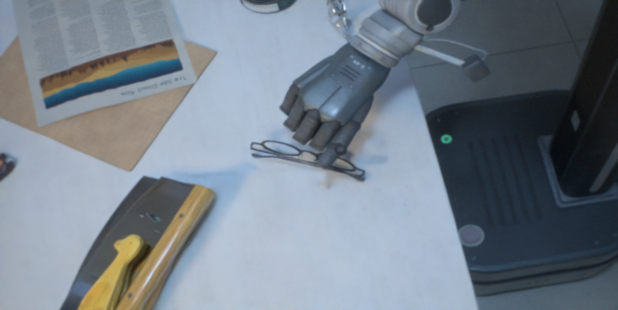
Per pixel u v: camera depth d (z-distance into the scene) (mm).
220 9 1212
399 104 1124
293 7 1201
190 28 1204
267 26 1192
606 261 1649
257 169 1106
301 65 1162
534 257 1584
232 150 1120
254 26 1195
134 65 1181
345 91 971
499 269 1584
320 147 1004
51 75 1190
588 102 1302
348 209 1072
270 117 1134
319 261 1049
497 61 2028
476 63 955
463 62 968
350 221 1065
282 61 1167
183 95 1156
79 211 1107
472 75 964
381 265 1039
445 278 1024
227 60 1176
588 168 1448
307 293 1034
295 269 1047
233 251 1064
